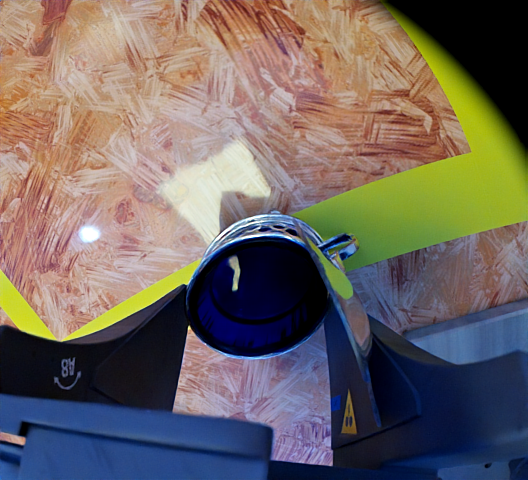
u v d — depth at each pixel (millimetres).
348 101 53
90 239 169
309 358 148
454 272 69
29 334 50
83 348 66
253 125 84
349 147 68
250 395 189
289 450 201
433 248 70
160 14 55
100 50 78
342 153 72
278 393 176
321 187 88
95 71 89
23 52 86
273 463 67
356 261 100
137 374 92
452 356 83
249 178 103
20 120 124
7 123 127
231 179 108
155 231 146
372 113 50
